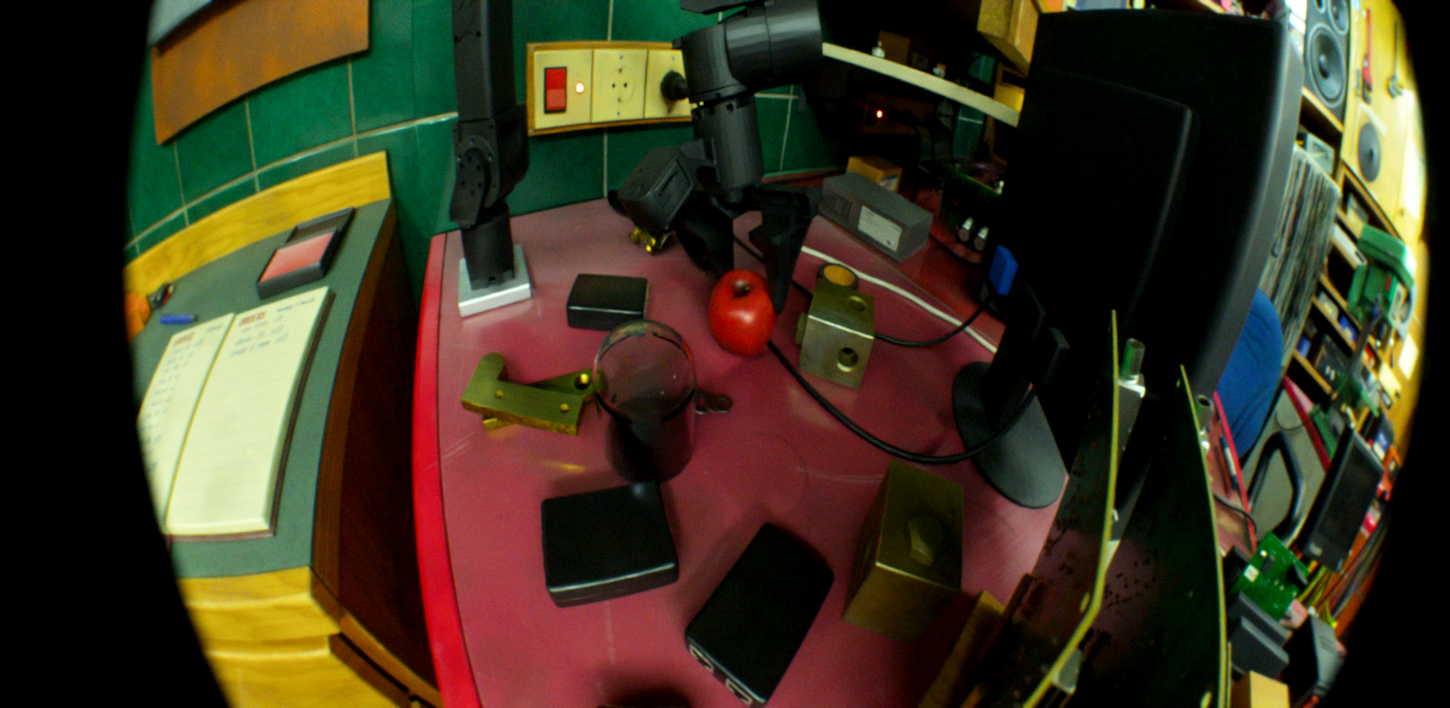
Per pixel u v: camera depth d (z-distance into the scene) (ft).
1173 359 0.418
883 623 0.570
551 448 0.775
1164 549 0.208
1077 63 0.852
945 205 2.523
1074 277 0.752
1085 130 0.755
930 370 1.283
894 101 3.269
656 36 1.787
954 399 1.151
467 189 0.914
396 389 0.852
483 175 0.906
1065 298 0.778
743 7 2.067
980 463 0.942
